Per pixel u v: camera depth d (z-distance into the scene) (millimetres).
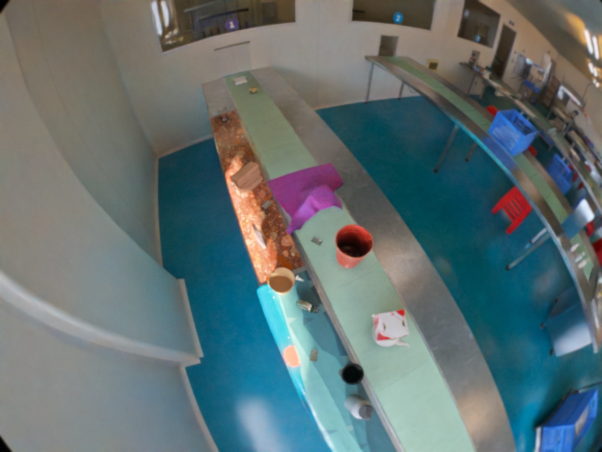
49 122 644
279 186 1391
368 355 907
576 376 936
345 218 1277
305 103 1912
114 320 775
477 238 2079
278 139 1633
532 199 1388
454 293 1792
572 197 2496
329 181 1412
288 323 989
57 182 593
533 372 1235
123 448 446
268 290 1068
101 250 865
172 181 2489
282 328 974
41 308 373
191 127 2668
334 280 1095
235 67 2502
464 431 638
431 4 2357
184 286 1845
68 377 432
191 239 2089
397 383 830
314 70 2707
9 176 283
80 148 1005
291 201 1332
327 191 1267
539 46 2936
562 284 1683
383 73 3072
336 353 918
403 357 891
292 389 1442
